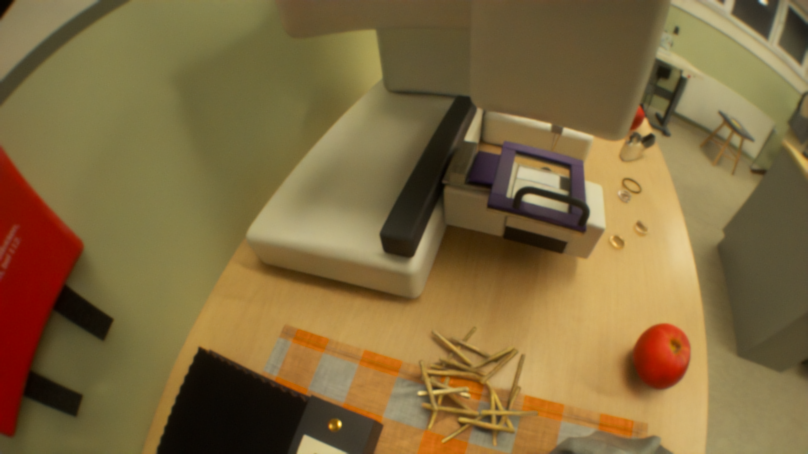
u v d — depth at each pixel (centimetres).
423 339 30.5
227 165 31.0
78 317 15.8
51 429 13.5
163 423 27.5
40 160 8.7
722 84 142.3
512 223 29.3
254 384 25.2
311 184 33.1
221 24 19.2
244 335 31.9
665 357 22.4
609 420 25.7
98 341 19.6
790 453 81.0
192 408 24.3
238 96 27.6
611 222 36.1
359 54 46.5
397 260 27.5
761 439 90.4
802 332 72.0
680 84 156.6
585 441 21.7
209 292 34.6
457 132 31.4
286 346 30.9
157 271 25.9
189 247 29.6
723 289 129.2
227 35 20.9
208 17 17.1
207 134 26.1
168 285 27.9
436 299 32.4
